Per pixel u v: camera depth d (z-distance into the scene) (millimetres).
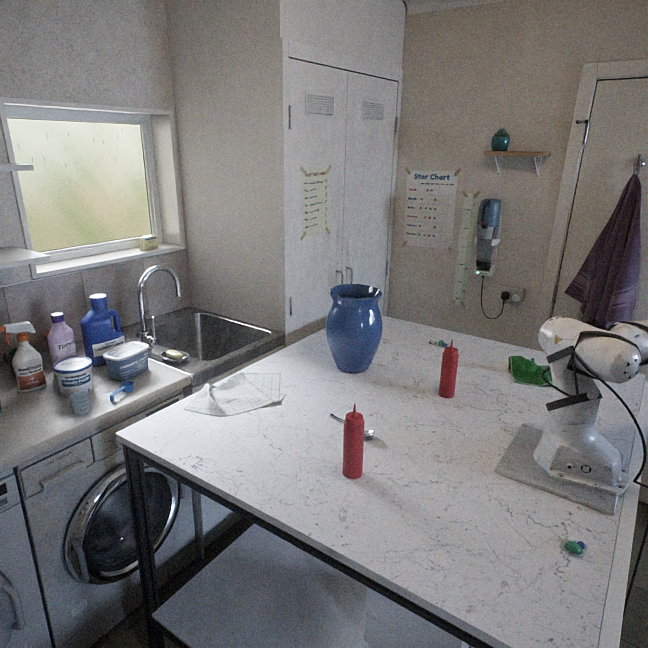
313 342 2152
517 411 1631
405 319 3097
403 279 3029
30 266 1938
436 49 2563
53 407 1639
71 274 2076
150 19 2140
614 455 1267
